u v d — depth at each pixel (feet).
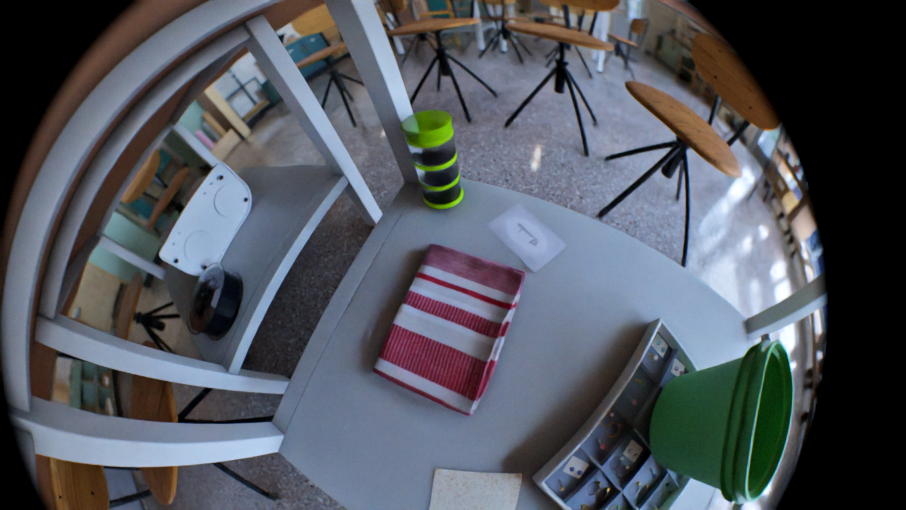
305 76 6.815
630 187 1.551
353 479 1.046
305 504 1.820
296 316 2.540
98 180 0.304
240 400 2.409
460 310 1.165
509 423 0.969
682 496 0.444
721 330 0.649
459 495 0.902
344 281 1.438
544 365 1.009
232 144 5.871
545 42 4.477
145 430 0.465
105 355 0.551
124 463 0.303
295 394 1.284
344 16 0.466
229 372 1.499
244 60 4.881
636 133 2.192
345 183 1.880
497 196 1.365
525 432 0.935
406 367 1.134
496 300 1.133
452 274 1.229
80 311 4.428
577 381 0.938
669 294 0.877
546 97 2.895
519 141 2.603
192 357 2.950
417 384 1.091
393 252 1.413
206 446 0.708
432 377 1.090
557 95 2.873
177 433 0.612
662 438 0.538
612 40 5.106
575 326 1.019
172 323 3.517
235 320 1.625
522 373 1.027
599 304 1.011
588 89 2.824
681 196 1.697
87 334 0.439
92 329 0.497
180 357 1.150
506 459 0.915
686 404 0.459
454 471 0.950
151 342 1.221
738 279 1.083
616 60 3.437
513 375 1.035
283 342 2.481
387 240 1.454
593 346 0.962
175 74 0.357
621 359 0.894
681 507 0.409
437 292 1.228
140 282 1.826
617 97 2.591
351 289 1.405
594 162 2.219
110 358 0.585
